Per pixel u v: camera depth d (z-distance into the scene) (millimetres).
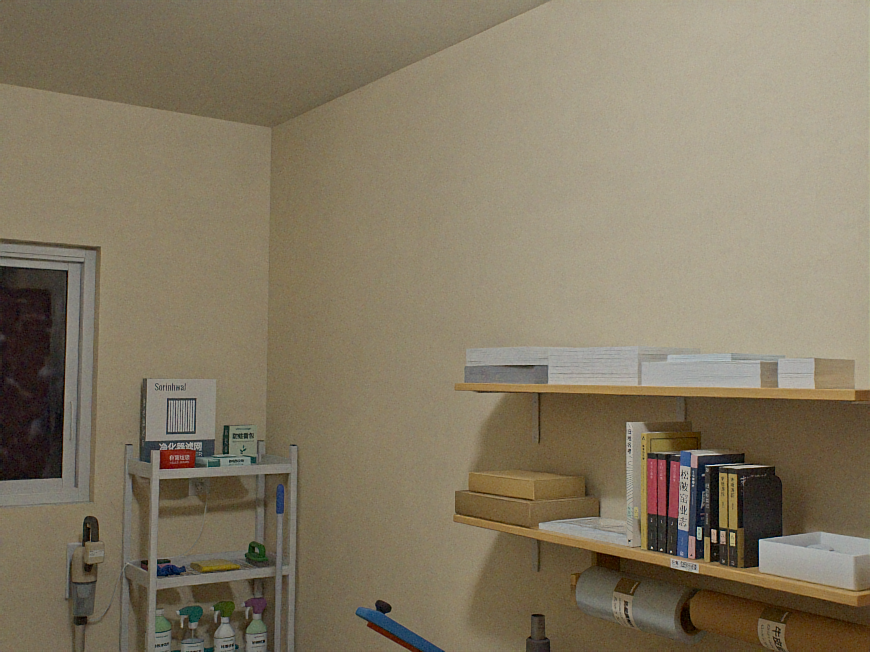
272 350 4097
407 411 3257
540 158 2759
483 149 2974
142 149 3876
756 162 2169
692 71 2326
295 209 3974
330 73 3432
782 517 2082
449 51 3138
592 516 2493
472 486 2595
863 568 1716
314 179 3851
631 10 2495
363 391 3491
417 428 3206
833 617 1979
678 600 2114
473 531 2944
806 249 2059
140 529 3817
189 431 3831
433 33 3024
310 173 3880
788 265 2093
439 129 3167
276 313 4079
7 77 3523
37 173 3653
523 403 2779
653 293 2399
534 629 2543
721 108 2253
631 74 2487
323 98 3740
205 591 3953
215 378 4008
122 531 3771
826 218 2024
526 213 2800
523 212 2810
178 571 3650
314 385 3788
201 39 3101
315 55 3242
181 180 3959
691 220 2311
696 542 1993
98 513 3732
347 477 3559
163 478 3552
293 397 3927
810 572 1774
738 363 1911
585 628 2546
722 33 2259
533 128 2789
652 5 2438
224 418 4024
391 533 3308
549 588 2663
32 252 3696
